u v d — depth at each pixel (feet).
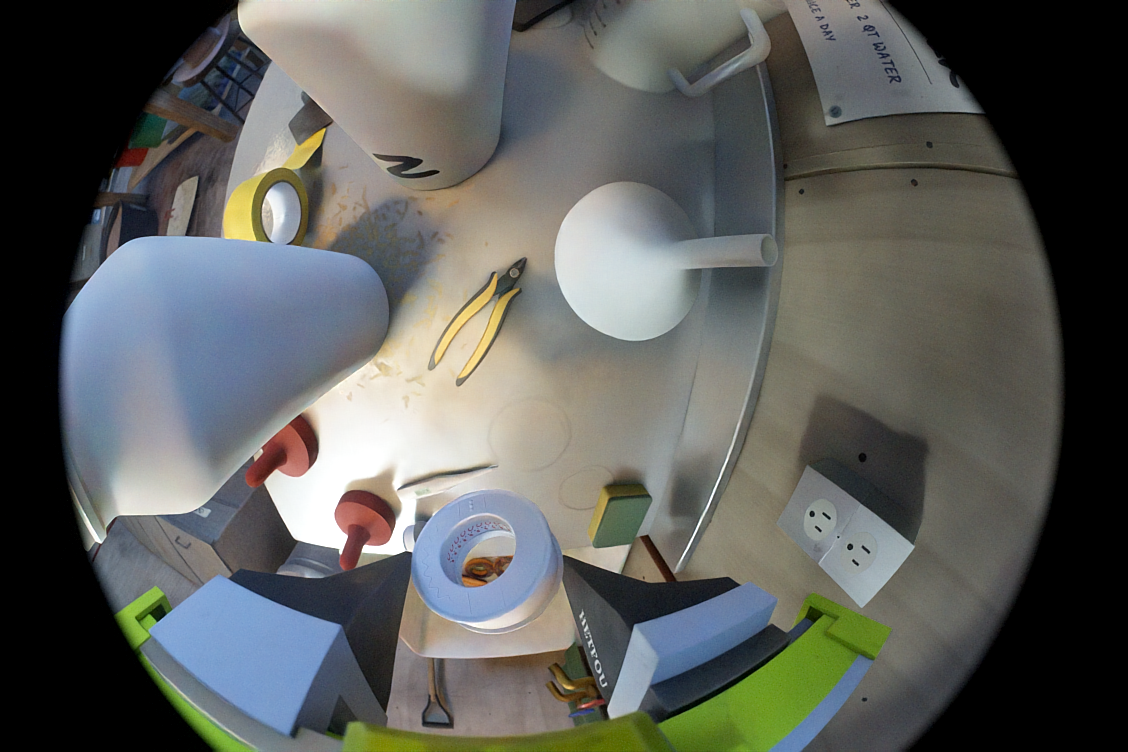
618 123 0.671
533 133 0.641
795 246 0.611
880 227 0.318
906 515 0.258
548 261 0.801
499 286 0.762
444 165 0.504
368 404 0.808
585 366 0.945
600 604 0.197
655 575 1.353
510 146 0.644
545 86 0.576
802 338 0.639
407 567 0.257
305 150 0.436
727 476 0.905
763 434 0.793
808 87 0.305
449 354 0.826
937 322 0.221
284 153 0.414
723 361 0.901
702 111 0.684
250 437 0.223
